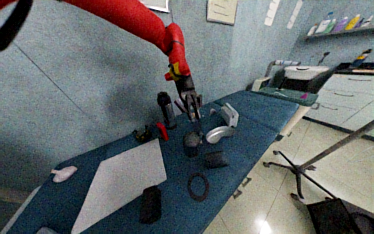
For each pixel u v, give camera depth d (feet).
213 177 1.116
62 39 1.010
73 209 0.948
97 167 1.328
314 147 3.621
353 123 3.794
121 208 0.930
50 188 1.132
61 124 1.317
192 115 1.034
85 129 1.507
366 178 2.661
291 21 3.881
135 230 0.801
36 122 1.176
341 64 4.401
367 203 2.236
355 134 1.654
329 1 4.163
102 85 1.376
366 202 2.251
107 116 1.602
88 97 1.349
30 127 1.166
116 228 0.818
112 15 0.558
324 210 1.959
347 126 3.939
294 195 2.340
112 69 1.358
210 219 0.869
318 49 4.829
